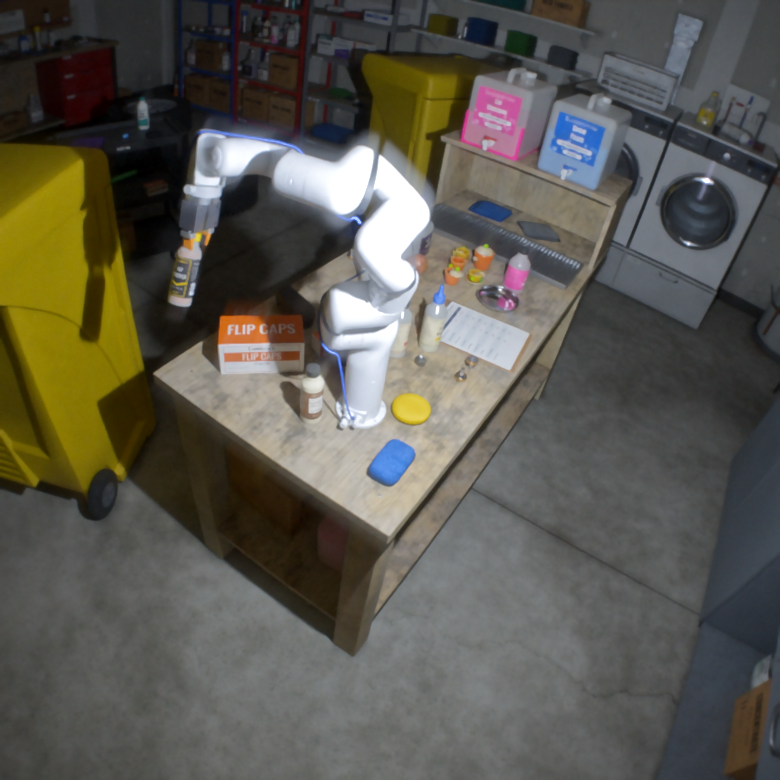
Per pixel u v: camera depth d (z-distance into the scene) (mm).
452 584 2034
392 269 926
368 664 1755
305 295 1739
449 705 1678
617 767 1548
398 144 3161
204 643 1714
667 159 3207
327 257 3646
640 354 3347
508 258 2065
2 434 1695
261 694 1619
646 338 3498
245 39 4854
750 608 1721
